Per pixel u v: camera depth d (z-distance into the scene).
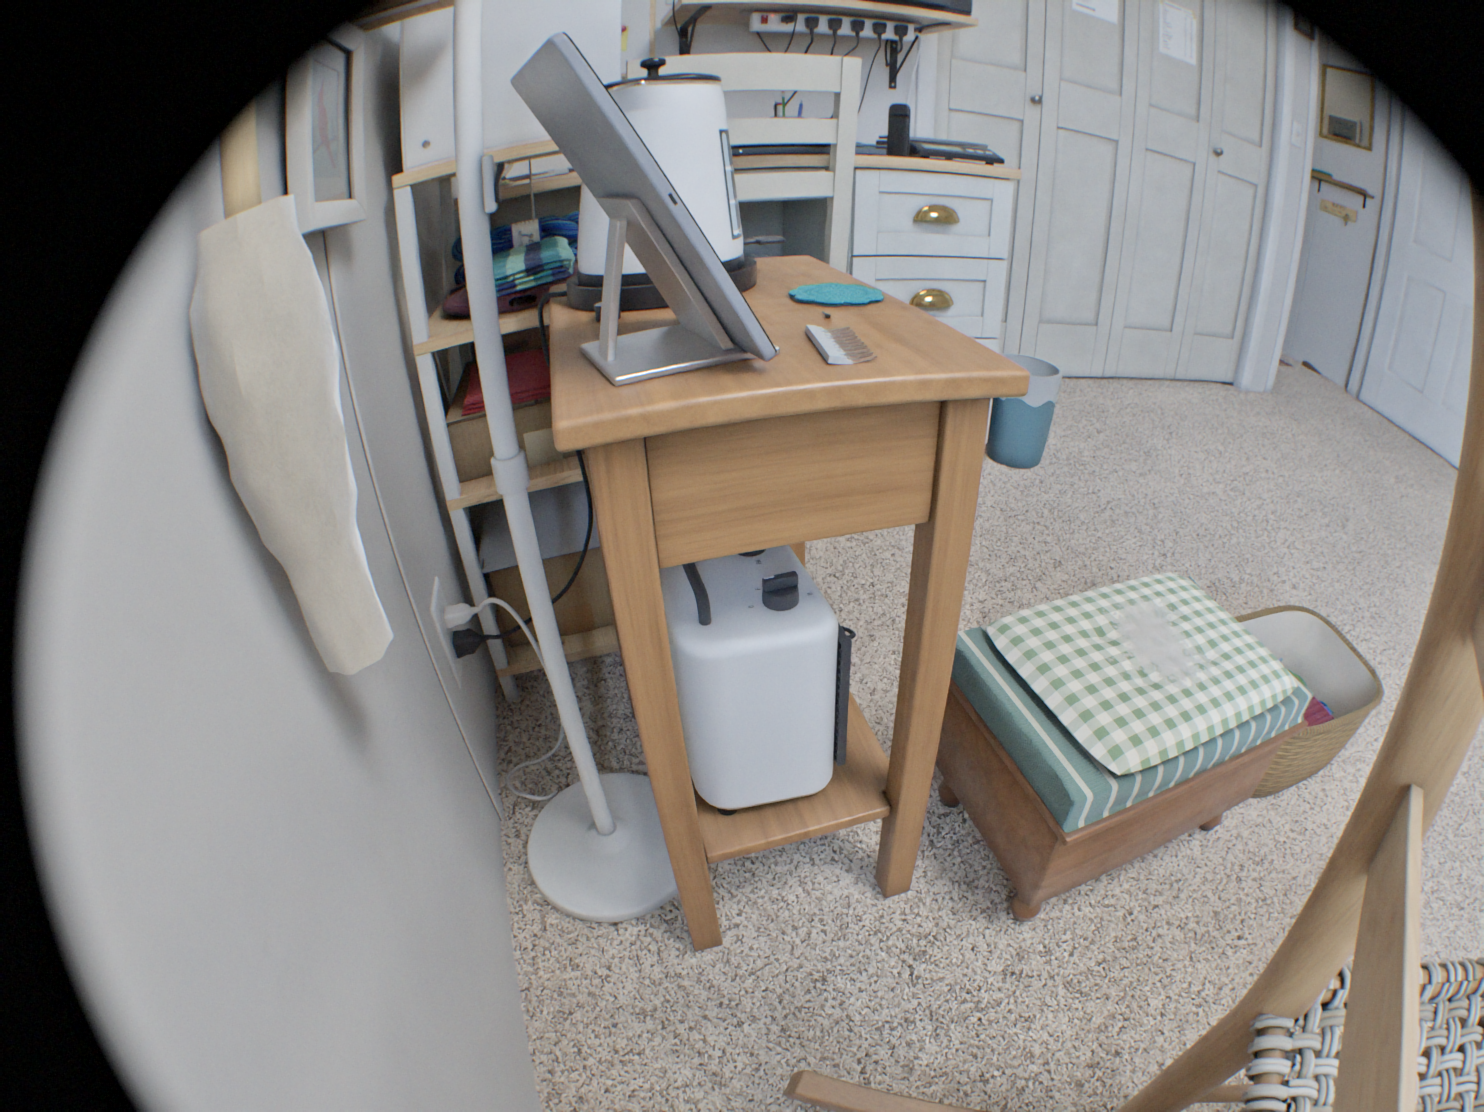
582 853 0.861
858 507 0.501
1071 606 0.795
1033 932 0.820
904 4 1.043
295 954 0.280
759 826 0.731
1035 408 1.594
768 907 0.846
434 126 0.543
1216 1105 0.628
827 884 0.877
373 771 0.481
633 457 0.412
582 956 0.780
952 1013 0.746
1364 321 2.569
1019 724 0.700
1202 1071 0.423
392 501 0.652
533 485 0.883
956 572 0.559
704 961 0.786
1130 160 1.763
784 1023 0.737
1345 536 1.614
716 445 0.435
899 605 1.289
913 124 1.527
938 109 1.538
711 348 0.439
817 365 0.429
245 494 0.284
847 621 1.252
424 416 0.836
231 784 0.262
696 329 0.454
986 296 1.412
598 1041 0.705
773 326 0.500
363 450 0.559
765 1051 0.713
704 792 0.720
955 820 0.951
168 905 0.182
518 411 0.850
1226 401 2.345
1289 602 1.357
